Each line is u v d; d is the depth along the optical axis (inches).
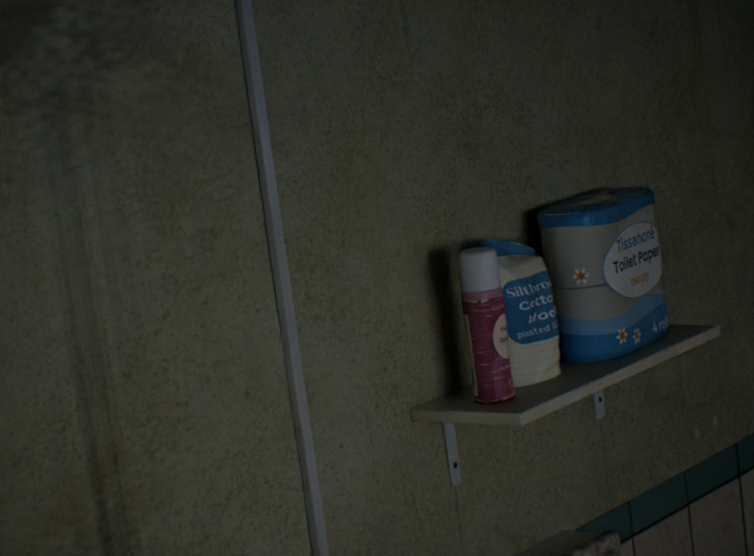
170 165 91.85
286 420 97.47
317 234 99.32
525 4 112.61
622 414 119.50
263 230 96.43
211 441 93.62
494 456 109.97
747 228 130.80
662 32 123.39
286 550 97.36
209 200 93.72
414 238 104.99
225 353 94.39
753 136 131.58
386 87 103.44
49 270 86.32
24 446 85.13
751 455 130.93
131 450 89.80
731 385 129.10
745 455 130.33
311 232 98.99
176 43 92.19
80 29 87.78
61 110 86.91
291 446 97.72
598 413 117.21
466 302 102.60
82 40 87.87
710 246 127.25
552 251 109.56
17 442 84.85
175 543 91.75
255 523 95.76
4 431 84.32
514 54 111.77
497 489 110.15
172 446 91.73
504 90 111.03
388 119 103.54
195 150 93.06
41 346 85.93
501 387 102.91
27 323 85.35
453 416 102.90
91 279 88.14
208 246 93.63
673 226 123.96
